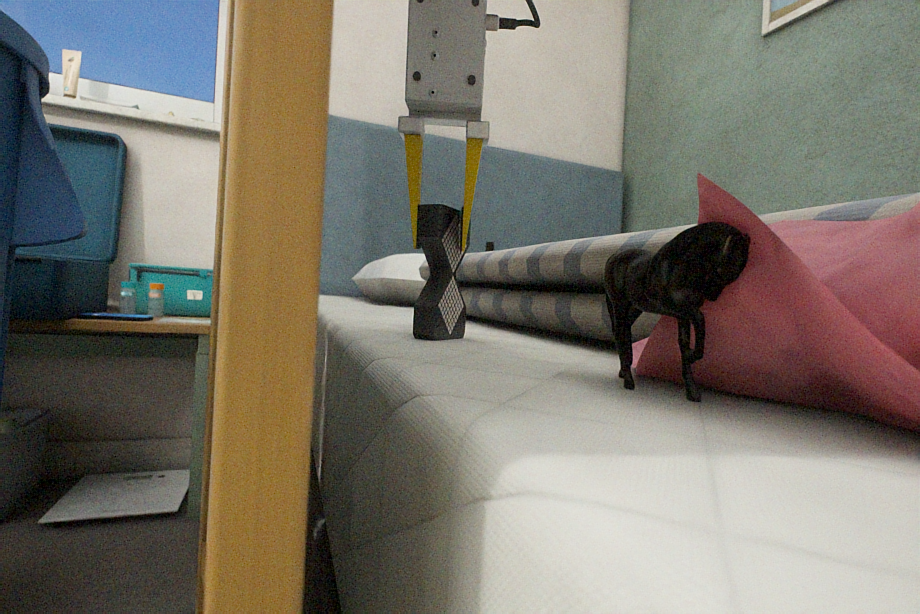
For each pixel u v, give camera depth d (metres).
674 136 1.941
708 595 0.070
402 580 0.195
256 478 0.113
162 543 1.175
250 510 0.113
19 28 0.690
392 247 1.781
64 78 1.526
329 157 1.694
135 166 1.555
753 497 0.108
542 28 2.079
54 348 1.452
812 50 1.440
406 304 1.160
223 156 0.878
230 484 0.111
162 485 1.430
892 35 1.249
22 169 0.750
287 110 0.114
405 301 1.134
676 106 1.939
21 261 1.103
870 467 0.136
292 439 0.116
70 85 1.526
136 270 1.430
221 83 1.766
